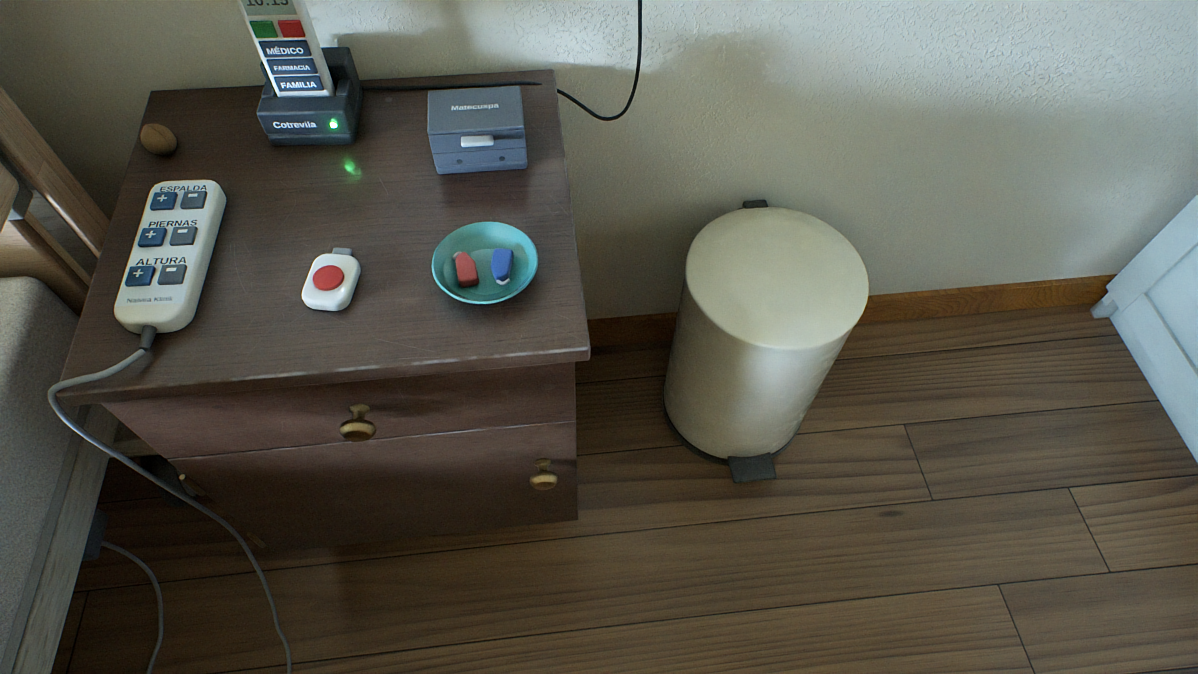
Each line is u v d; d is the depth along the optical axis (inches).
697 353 42.12
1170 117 42.68
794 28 34.87
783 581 46.18
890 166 43.37
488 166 30.53
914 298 54.69
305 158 31.10
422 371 26.23
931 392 53.58
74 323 35.90
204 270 27.49
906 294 54.60
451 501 37.87
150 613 44.81
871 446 51.22
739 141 40.39
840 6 34.19
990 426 52.16
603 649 43.92
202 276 27.32
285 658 43.50
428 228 29.11
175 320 25.91
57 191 31.82
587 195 42.56
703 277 39.70
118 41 31.86
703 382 43.55
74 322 35.91
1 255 33.41
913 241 49.65
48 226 32.85
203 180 29.22
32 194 31.01
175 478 45.71
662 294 51.53
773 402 42.73
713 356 40.89
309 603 45.17
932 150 42.67
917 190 45.40
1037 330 56.60
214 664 43.31
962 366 54.80
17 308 32.73
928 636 44.57
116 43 31.93
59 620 33.71
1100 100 40.95
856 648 44.14
